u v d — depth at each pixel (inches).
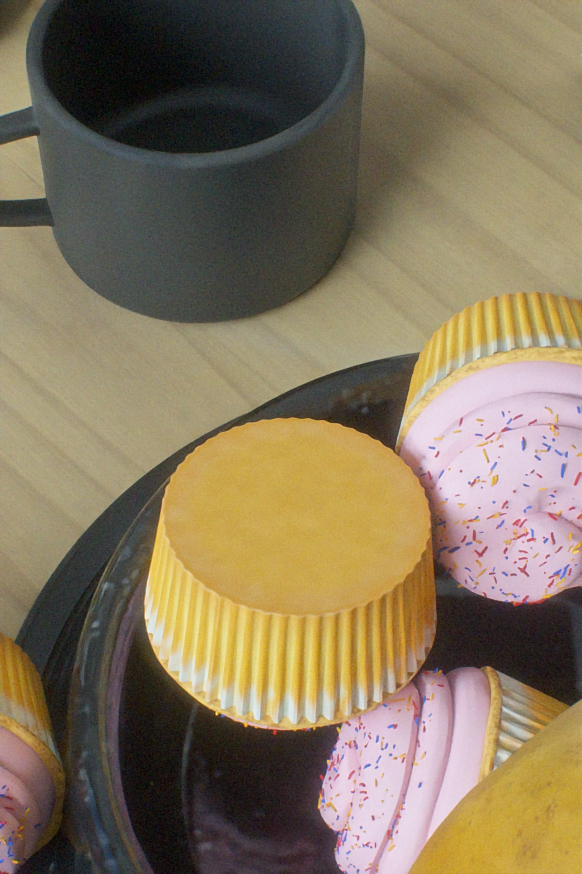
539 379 13.37
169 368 18.03
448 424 13.56
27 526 16.97
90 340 18.22
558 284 18.71
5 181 19.46
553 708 13.70
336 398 15.20
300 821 15.16
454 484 13.28
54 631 16.09
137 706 14.76
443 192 19.42
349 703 13.03
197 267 17.37
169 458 17.16
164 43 19.07
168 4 18.57
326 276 18.72
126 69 19.14
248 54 19.22
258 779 15.38
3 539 16.88
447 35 20.85
